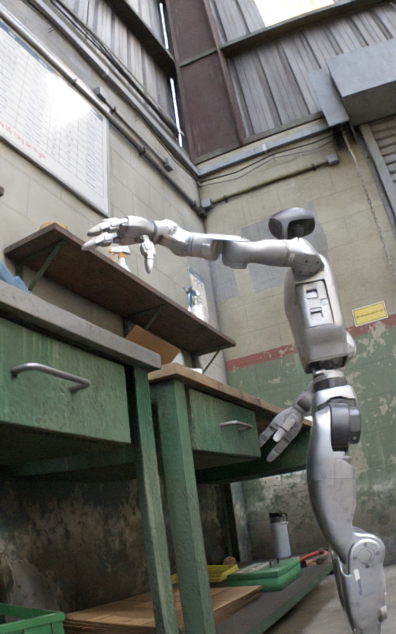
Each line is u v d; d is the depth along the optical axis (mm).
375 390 2704
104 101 2577
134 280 1872
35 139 1865
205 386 1098
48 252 1590
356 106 2977
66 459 1144
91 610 1189
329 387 1179
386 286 2852
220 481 2200
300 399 1414
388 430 2599
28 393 608
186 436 975
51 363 669
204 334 2512
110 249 2091
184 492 910
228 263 1140
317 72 3198
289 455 1994
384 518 2450
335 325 1183
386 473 2528
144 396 873
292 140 3433
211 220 3582
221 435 1142
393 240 2911
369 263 2944
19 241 1540
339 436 1029
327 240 3120
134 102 2920
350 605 889
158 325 2323
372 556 919
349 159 3216
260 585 1371
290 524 2681
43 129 1937
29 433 612
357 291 2929
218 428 1138
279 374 3004
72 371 708
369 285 2904
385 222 2968
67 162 2058
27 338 636
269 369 3043
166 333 2433
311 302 1215
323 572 1659
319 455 1017
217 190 3643
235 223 3480
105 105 2562
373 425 2648
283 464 1993
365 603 881
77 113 2249
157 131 3198
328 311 1199
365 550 928
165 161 3170
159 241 1181
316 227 3183
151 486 804
